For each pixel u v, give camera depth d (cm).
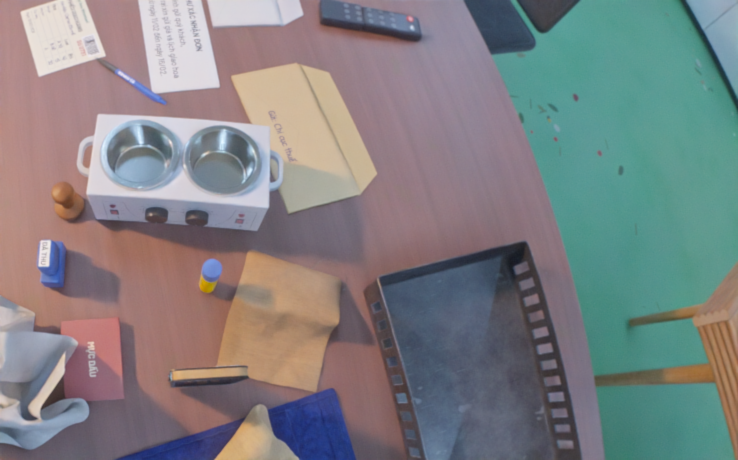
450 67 73.1
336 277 67.8
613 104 154.9
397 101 72.0
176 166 60.4
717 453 136.0
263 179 60.5
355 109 71.8
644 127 153.9
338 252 68.9
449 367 66.4
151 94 71.3
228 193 59.7
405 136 71.2
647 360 141.3
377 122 71.5
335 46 73.3
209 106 71.7
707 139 154.5
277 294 64.2
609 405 139.5
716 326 70.7
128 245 69.1
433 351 66.7
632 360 141.4
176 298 68.1
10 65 73.0
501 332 67.0
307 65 72.8
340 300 68.0
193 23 73.6
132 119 61.6
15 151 71.0
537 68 156.1
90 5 74.5
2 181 70.4
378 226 69.3
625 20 162.2
